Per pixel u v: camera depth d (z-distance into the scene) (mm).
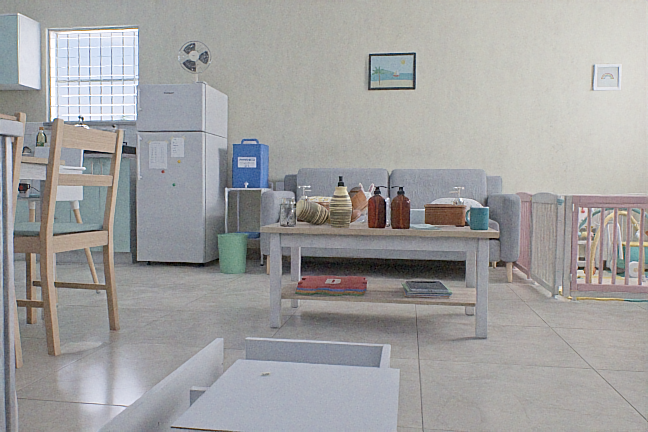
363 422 782
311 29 4695
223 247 4014
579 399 1654
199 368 1086
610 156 4378
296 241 2436
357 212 2594
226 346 2172
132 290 3337
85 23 5004
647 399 1660
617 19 4327
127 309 2814
